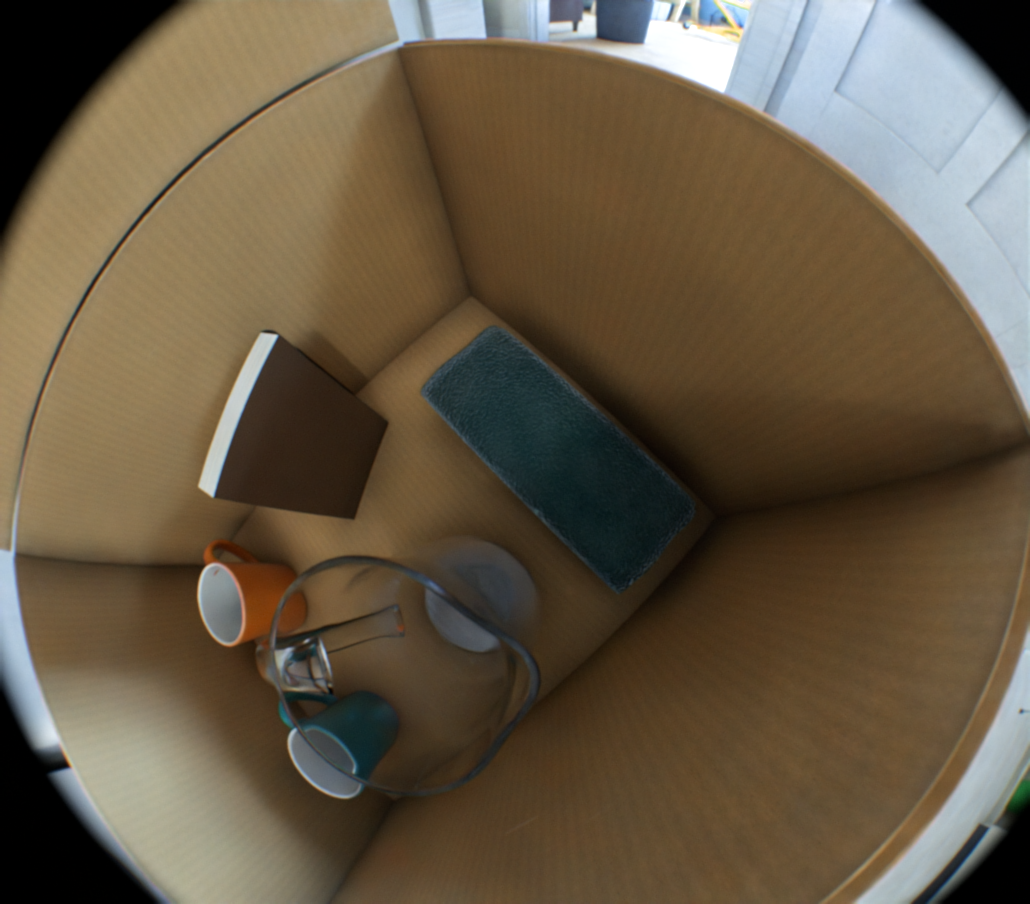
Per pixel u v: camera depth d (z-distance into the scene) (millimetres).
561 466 273
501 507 319
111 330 84
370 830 181
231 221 119
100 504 119
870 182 401
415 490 323
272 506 197
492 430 279
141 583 172
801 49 245
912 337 70
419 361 355
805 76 297
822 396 124
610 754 135
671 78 63
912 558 77
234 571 214
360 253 222
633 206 128
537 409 283
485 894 71
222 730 154
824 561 128
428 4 81
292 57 60
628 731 143
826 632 95
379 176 178
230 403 155
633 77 71
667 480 269
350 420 271
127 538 158
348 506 299
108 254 56
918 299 59
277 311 198
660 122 83
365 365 327
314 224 171
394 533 313
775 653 111
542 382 289
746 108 58
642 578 303
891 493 110
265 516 315
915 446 92
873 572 93
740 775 72
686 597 232
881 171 353
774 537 188
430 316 350
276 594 250
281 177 124
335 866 115
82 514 101
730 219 99
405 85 124
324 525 314
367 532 313
